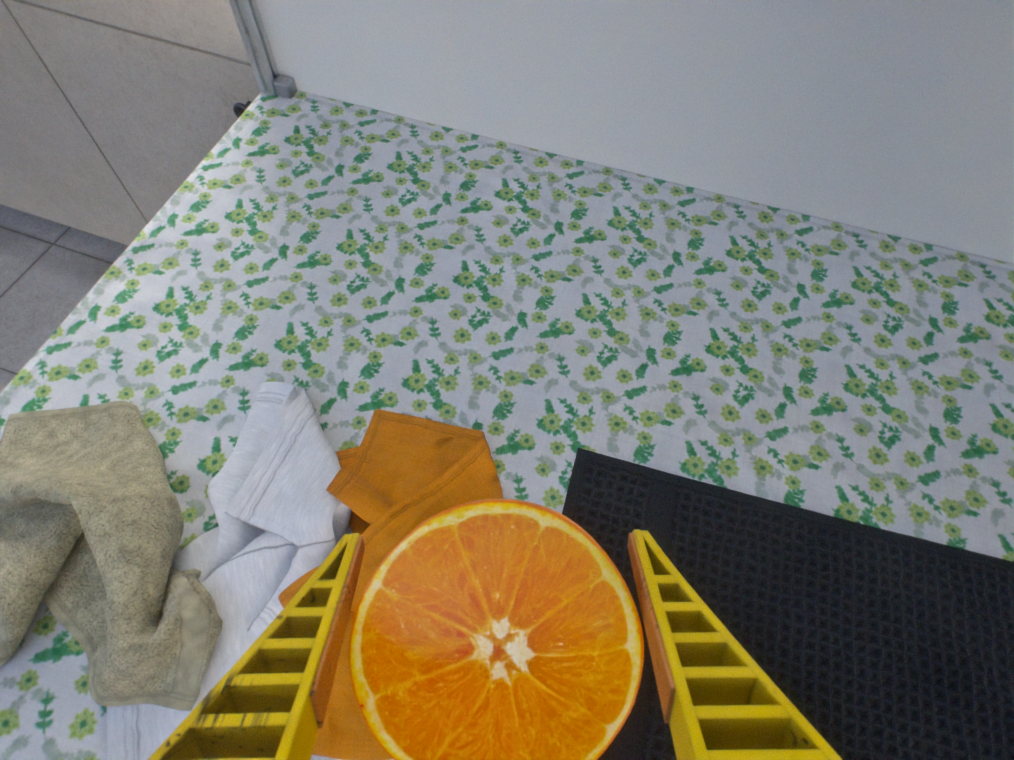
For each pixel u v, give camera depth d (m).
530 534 0.158
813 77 0.570
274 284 0.620
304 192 0.684
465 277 0.632
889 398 0.576
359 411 0.553
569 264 0.644
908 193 0.633
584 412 0.559
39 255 1.640
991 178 0.596
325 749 0.408
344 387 0.564
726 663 0.143
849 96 0.574
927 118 0.569
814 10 0.527
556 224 0.672
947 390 0.582
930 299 0.635
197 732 0.124
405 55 0.683
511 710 0.155
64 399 0.550
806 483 0.531
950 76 0.536
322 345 0.586
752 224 0.680
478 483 0.517
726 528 0.507
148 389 0.558
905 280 0.647
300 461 0.500
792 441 0.551
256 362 0.575
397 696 0.156
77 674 0.443
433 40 0.658
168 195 1.290
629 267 0.645
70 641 0.454
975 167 0.592
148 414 0.545
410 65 0.691
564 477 0.527
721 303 0.625
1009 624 0.477
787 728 0.127
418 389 0.566
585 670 0.155
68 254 1.644
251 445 0.519
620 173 0.714
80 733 0.426
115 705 0.422
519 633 0.156
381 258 0.641
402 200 0.683
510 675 0.156
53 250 1.649
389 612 0.158
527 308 0.615
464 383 0.570
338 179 0.696
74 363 0.568
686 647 0.142
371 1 0.644
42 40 1.045
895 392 0.579
